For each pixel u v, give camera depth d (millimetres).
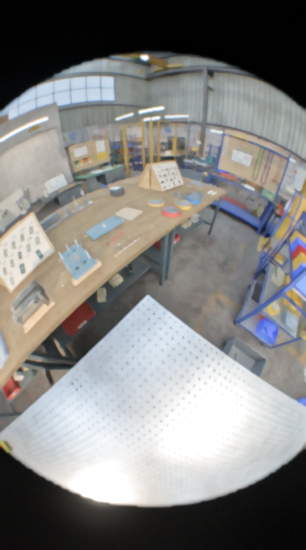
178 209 948
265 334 931
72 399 262
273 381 800
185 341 385
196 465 113
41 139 891
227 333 1193
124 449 172
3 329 425
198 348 370
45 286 587
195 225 1842
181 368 338
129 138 4551
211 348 368
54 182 1688
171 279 1573
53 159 1402
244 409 230
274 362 926
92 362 343
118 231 833
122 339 390
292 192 2034
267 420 170
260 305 803
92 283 609
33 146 880
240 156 1619
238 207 2458
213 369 328
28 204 1456
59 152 1384
